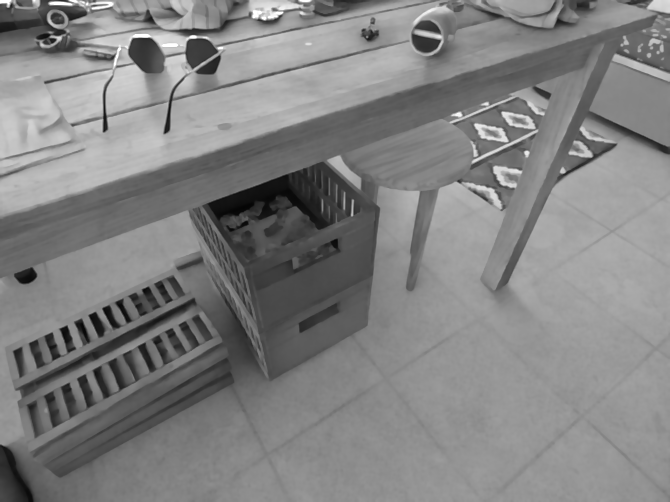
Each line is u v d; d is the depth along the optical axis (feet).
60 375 2.927
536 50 1.941
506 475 2.911
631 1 6.316
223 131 1.395
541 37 2.057
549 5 2.116
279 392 3.324
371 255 3.066
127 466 2.927
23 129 1.371
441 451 3.021
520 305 3.951
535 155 3.084
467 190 5.188
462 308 3.920
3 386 3.330
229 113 1.482
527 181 3.234
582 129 6.223
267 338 2.947
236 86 1.635
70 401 2.796
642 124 5.777
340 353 3.575
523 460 2.981
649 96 5.573
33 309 3.861
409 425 3.151
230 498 2.796
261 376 3.419
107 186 1.195
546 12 2.169
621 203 5.041
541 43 1.999
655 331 3.757
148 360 3.105
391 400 3.287
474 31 2.104
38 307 3.878
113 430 2.860
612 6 2.443
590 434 3.112
